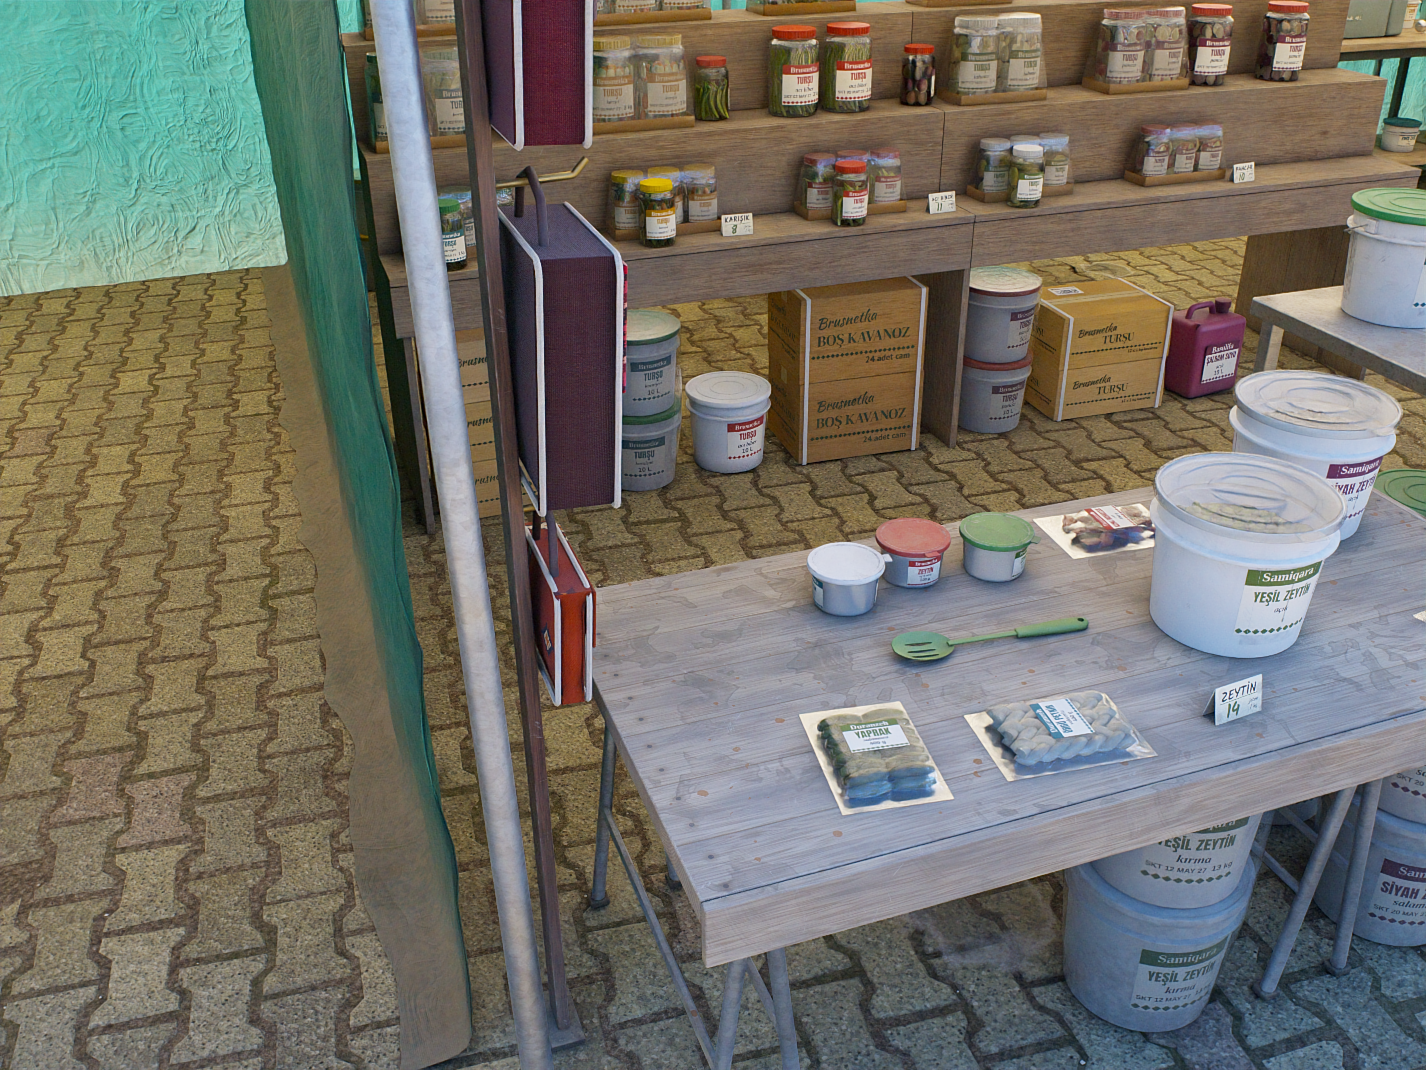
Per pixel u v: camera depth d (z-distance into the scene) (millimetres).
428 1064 2084
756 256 3587
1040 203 3855
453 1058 2105
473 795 2677
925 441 4166
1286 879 2120
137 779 2731
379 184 3379
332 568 3485
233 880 2465
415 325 1381
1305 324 2767
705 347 4928
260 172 5718
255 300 5486
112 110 5426
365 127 3524
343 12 5546
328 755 2795
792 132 3687
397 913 2376
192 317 5313
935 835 1643
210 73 5472
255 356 4904
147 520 3753
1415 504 2854
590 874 2472
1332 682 1920
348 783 2707
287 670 3077
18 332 5193
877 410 4011
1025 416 4338
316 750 2813
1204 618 1965
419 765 2218
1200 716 1852
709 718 1863
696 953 2299
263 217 5810
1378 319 2738
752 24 3745
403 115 1303
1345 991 2197
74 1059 2103
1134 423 4273
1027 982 2233
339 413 2720
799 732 1832
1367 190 2790
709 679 1947
